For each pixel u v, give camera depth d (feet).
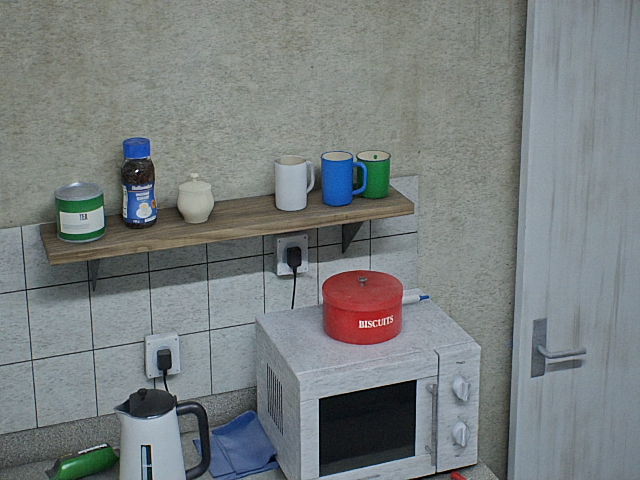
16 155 8.299
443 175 9.623
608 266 9.888
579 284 9.824
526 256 9.552
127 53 8.402
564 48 9.175
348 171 8.721
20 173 8.343
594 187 9.624
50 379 8.799
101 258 8.042
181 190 8.387
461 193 9.731
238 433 9.187
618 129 9.562
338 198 8.746
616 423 10.371
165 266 8.904
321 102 9.055
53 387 8.824
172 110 8.634
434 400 8.236
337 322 8.489
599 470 10.440
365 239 9.479
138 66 8.456
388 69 9.193
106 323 8.847
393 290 8.583
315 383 8.007
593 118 9.445
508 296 10.175
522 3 9.479
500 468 10.633
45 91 8.258
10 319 8.565
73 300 8.705
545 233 9.563
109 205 8.645
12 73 8.143
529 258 9.568
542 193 9.451
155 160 8.685
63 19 8.176
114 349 8.926
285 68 8.875
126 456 8.037
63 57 8.243
